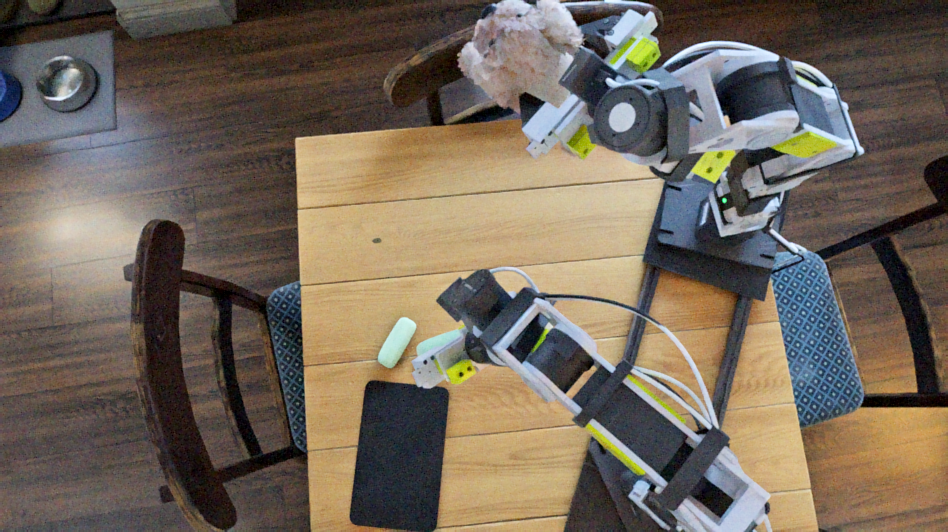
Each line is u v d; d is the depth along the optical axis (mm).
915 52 2130
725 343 1155
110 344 1901
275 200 2002
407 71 1120
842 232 1990
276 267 1956
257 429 1850
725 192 1016
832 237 1986
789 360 1412
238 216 1990
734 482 686
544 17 715
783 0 2169
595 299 748
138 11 2004
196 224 1985
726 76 602
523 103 757
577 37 734
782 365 1147
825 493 1819
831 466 1836
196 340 1905
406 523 1081
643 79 588
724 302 1171
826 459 1840
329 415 1124
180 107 2070
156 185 2011
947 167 1128
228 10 2087
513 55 707
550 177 1222
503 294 769
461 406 1128
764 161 784
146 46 2117
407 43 2124
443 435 1113
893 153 2049
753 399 1133
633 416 677
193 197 2003
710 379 1141
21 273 1947
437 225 1200
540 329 766
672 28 2142
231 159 2031
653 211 1209
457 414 1125
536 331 765
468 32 1131
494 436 1117
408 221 1202
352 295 1170
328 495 1094
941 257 1974
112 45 2115
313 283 1175
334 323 1159
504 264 1185
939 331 1923
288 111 2068
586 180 1221
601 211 1208
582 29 760
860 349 1910
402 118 2065
